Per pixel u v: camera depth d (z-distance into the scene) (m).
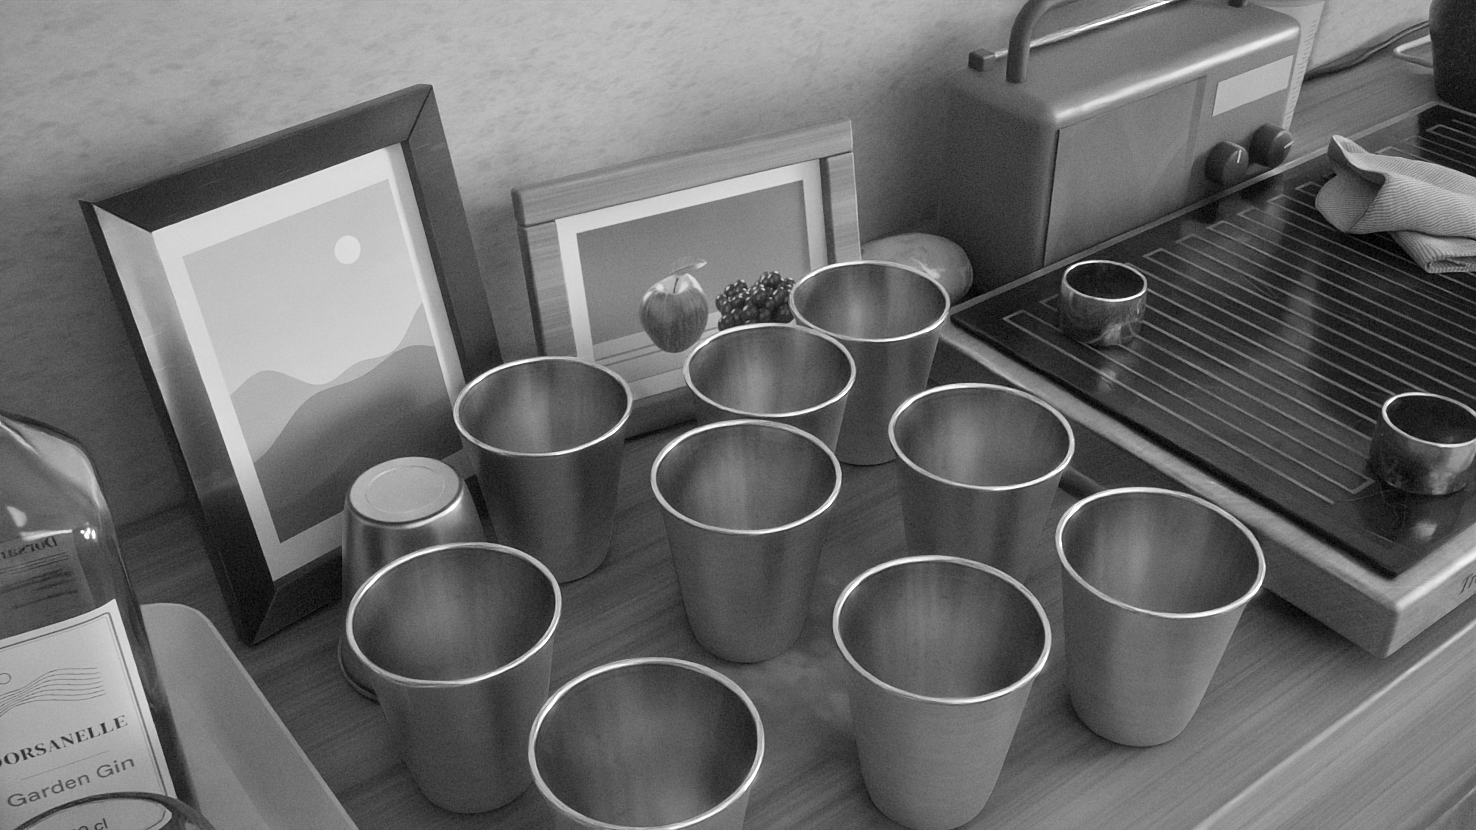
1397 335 0.820
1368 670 0.679
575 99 0.825
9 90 0.646
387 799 0.622
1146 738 0.635
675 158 0.785
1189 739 0.645
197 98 0.697
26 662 0.510
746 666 0.684
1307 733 0.648
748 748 0.542
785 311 0.852
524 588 0.616
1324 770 0.686
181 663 0.671
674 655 0.690
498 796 0.609
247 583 0.684
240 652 0.693
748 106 0.903
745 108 0.902
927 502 0.666
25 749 0.527
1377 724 0.681
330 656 0.691
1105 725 0.637
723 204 0.813
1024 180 0.874
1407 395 0.722
